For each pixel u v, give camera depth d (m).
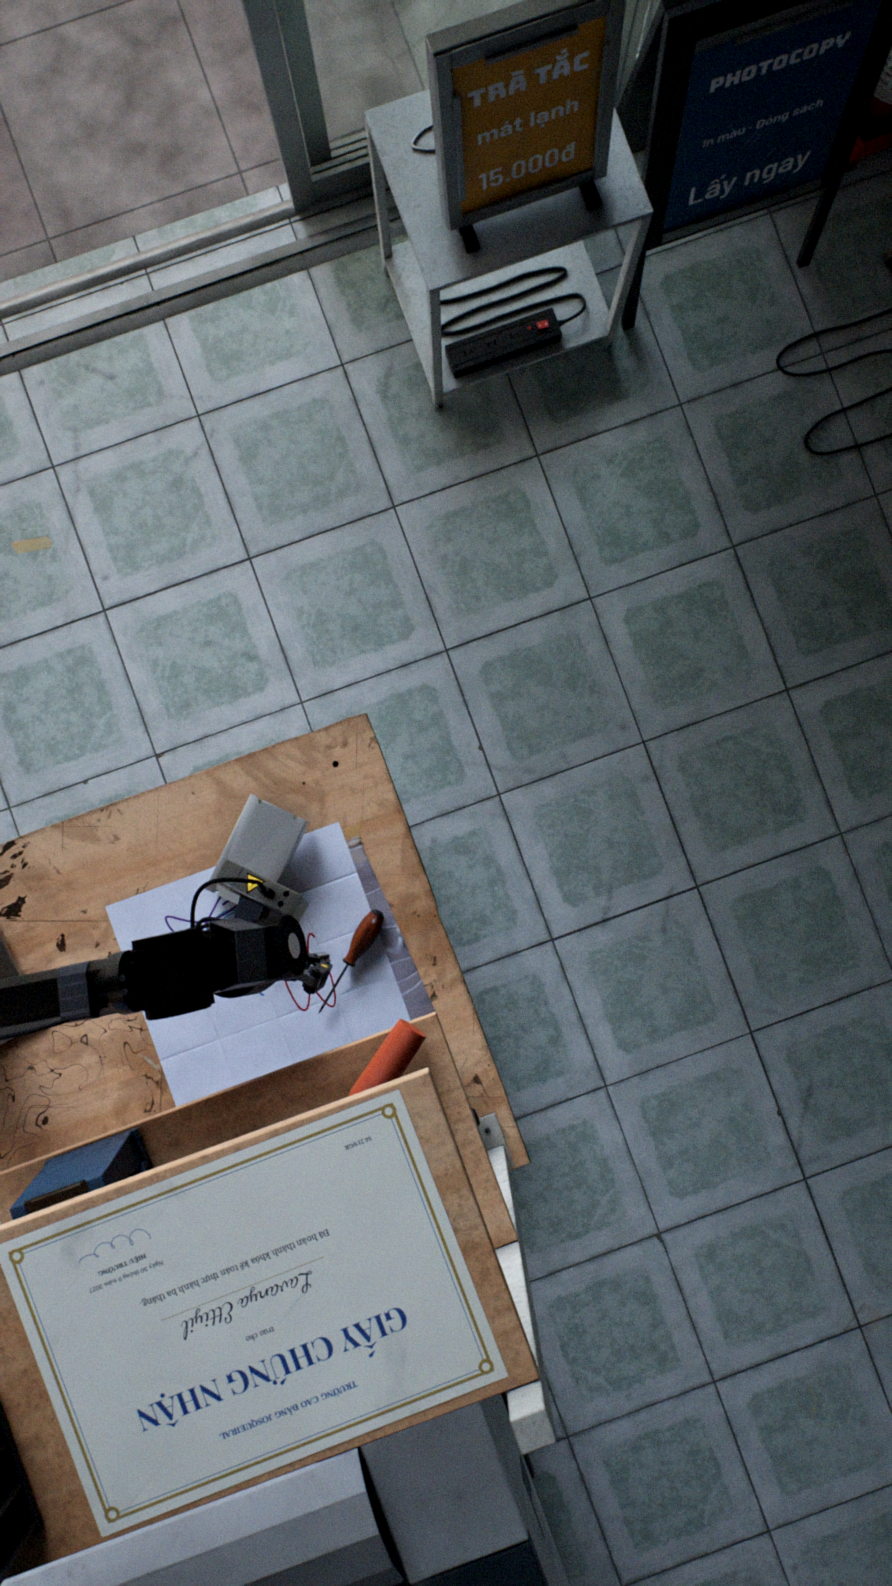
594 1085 2.373
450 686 2.396
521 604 2.404
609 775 2.395
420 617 2.400
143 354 2.411
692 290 2.432
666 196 2.054
